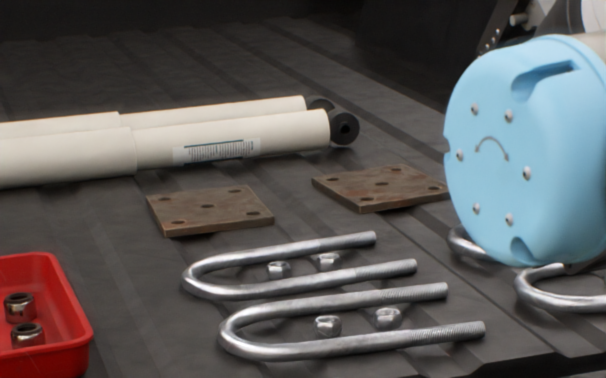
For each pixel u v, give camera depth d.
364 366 0.971
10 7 2.654
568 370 0.987
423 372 0.965
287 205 1.428
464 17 1.899
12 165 1.504
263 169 1.561
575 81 0.341
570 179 0.338
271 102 1.685
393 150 1.643
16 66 2.375
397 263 1.154
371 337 0.990
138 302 1.139
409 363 0.973
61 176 1.528
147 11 2.730
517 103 0.346
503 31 0.619
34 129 1.605
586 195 0.341
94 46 2.554
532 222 0.350
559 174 0.338
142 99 2.017
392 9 2.188
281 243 1.274
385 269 1.149
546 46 0.353
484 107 0.360
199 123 1.576
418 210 1.364
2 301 1.147
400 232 1.293
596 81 0.343
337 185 1.435
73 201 1.493
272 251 1.215
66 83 2.208
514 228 0.359
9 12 2.656
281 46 2.435
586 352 0.991
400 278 1.156
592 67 0.345
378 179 1.449
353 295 1.081
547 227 0.347
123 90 2.096
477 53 0.645
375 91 2.012
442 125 1.760
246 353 0.988
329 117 1.616
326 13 2.825
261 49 2.415
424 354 1.005
